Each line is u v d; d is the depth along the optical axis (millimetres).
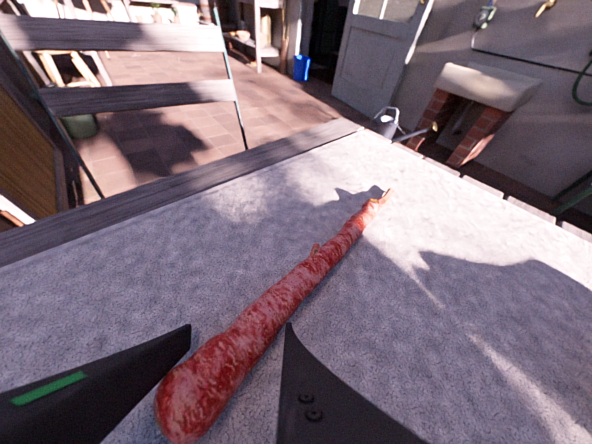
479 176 1747
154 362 91
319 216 215
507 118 1613
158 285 152
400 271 180
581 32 1265
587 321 166
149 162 1432
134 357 80
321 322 146
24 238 171
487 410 122
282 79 3076
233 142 1723
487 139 1678
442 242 208
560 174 1558
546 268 199
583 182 1489
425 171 297
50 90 407
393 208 236
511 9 1430
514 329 156
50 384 60
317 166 278
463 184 284
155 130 1728
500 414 121
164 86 491
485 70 1597
